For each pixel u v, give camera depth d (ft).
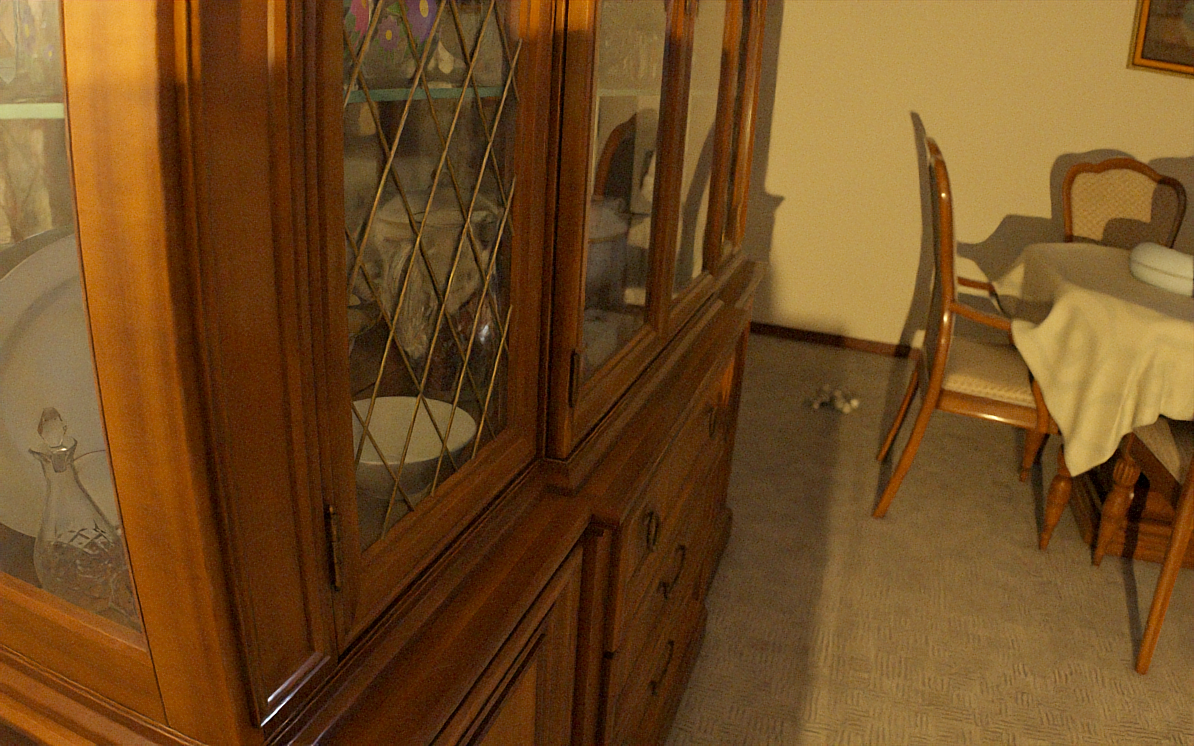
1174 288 6.865
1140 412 5.958
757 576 7.025
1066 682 5.748
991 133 11.476
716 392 5.009
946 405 7.523
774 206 12.911
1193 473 5.485
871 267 12.715
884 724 5.360
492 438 2.600
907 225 12.325
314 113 1.434
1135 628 6.376
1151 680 5.737
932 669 5.910
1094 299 6.319
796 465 9.103
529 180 2.444
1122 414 6.165
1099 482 8.233
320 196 1.510
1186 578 7.106
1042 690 5.670
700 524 5.308
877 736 5.251
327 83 1.452
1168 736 5.156
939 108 11.614
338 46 1.466
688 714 5.421
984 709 5.491
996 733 5.260
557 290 2.690
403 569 2.076
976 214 11.924
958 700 5.584
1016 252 11.896
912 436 7.683
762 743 5.183
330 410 1.666
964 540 7.710
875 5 11.429
